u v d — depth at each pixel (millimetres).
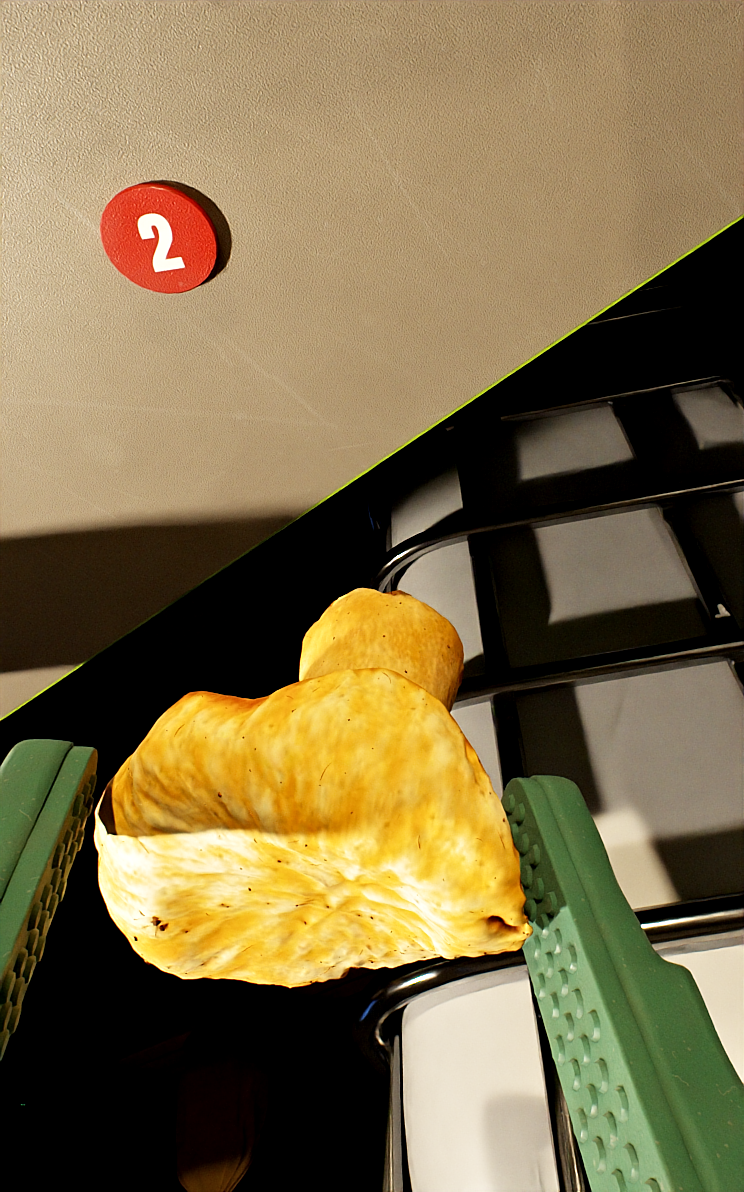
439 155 215
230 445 271
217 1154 1891
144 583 310
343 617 146
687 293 1274
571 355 1215
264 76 199
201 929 115
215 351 247
